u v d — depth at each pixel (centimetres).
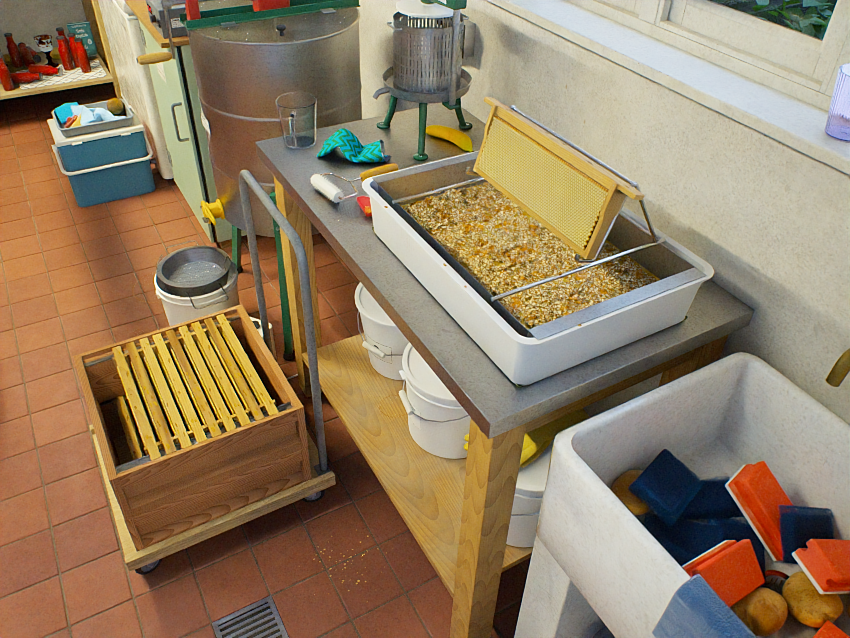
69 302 270.5
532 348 110.2
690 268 125.2
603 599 112.3
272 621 175.5
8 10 402.3
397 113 199.6
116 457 187.3
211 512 181.5
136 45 297.5
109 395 194.7
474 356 122.3
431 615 177.6
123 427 191.1
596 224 118.8
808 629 111.7
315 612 177.5
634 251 126.9
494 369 119.9
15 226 310.4
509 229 143.9
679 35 144.5
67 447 216.3
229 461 175.2
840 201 113.4
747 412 132.1
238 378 182.2
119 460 198.2
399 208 139.1
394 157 178.9
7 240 302.1
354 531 195.8
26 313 264.9
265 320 207.6
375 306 201.9
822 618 108.9
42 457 213.2
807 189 117.8
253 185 168.7
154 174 349.1
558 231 125.8
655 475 124.7
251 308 270.1
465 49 189.1
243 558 188.7
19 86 379.4
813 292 122.5
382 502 203.4
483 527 134.4
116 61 360.3
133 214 320.2
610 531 104.5
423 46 165.7
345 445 219.3
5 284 278.7
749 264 132.5
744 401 131.9
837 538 122.6
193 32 196.0
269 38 236.8
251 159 211.9
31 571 184.4
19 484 205.4
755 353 137.5
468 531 140.7
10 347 250.3
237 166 215.5
